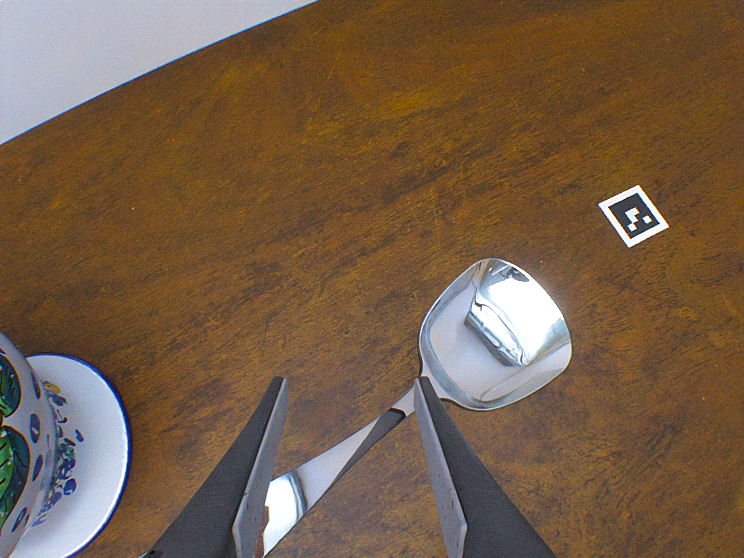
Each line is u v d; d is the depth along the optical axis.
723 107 0.496
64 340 0.424
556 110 0.497
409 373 0.407
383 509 0.371
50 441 0.288
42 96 0.485
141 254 0.452
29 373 0.284
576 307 0.423
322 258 0.445
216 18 0.516
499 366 0.186
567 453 0.381
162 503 0.375
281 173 0.478
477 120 0.494
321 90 0.513
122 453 0.379
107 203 0.473
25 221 0.469
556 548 0.356
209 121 0.503
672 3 0.554
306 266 0.443
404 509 0.370
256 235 0.455
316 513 0.371
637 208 0.455
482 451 0.383
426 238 0.449
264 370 0.411
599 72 0.514
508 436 0.387
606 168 0.471
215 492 0.088
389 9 0.554
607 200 0.458
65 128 0.508
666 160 0.473
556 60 0.521
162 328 0.426
